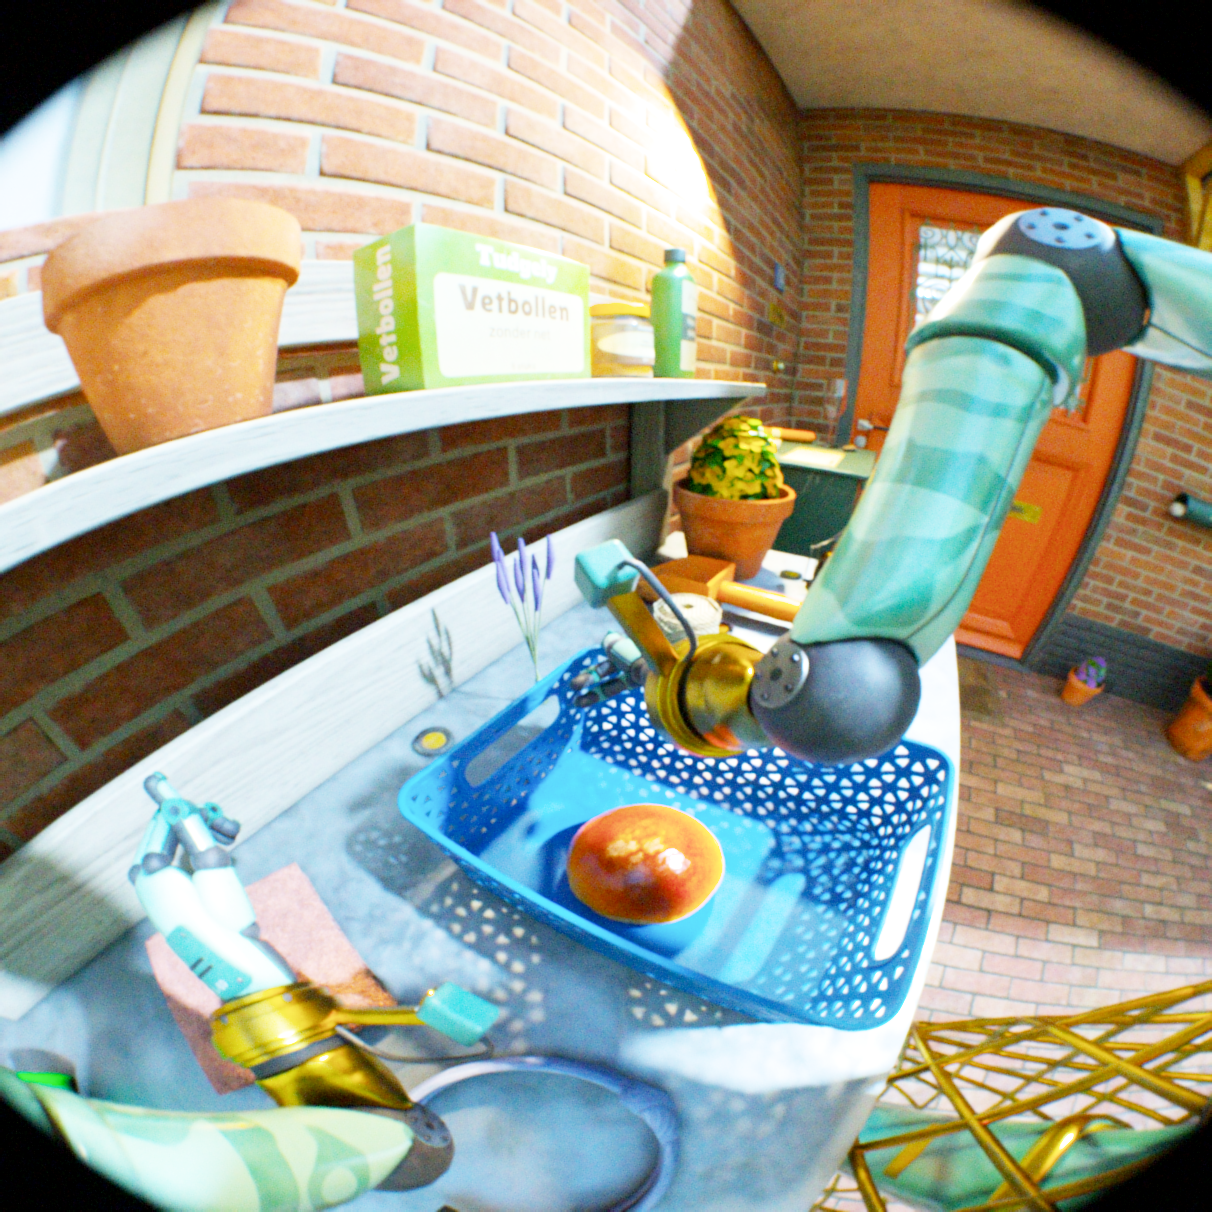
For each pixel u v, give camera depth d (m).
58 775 0.177
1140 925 0.568
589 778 0.356
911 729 0.399
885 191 0.958
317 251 0.225
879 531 0.120
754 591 0.561
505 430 0.500
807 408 1.638
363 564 0.405
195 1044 0.100
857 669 0.118
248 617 0.317
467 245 0.203
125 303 0.078
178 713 0.273
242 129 0.099
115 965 0.134
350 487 0.365
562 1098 0.135
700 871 0.239
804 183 1.027
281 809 0.302
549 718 0.427
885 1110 0.216
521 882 0.269
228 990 0.095
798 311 1.418
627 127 0.369
